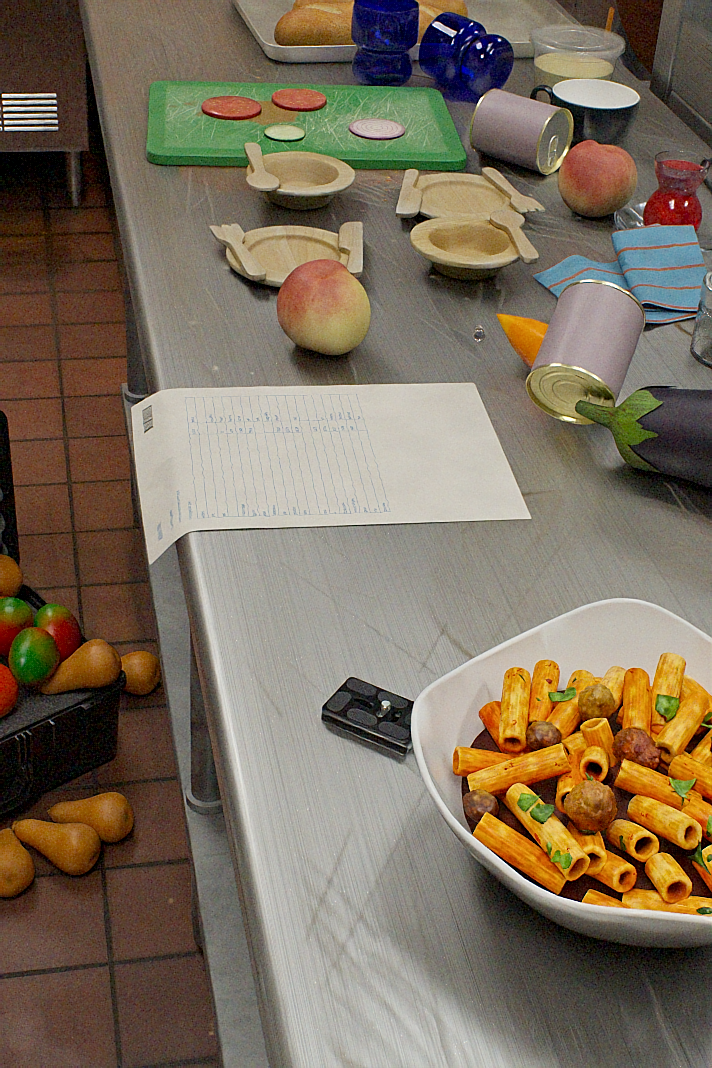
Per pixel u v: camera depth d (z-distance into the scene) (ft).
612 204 5.306
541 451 4.070
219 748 3.084
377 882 2.786
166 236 5.065
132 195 5.332
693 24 6.423
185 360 4.370
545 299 4.837
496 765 2.776
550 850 2.604
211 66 6.532
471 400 4.270
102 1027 6.020
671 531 3.790
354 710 3.118
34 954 6.294
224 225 5.009
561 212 5.430
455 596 3.517
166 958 6.316
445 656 3.335
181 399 4.179
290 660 3.293
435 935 2.692
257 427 4.081
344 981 2.598
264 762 3.028
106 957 6.302
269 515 3.740
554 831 2.619
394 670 3.285
